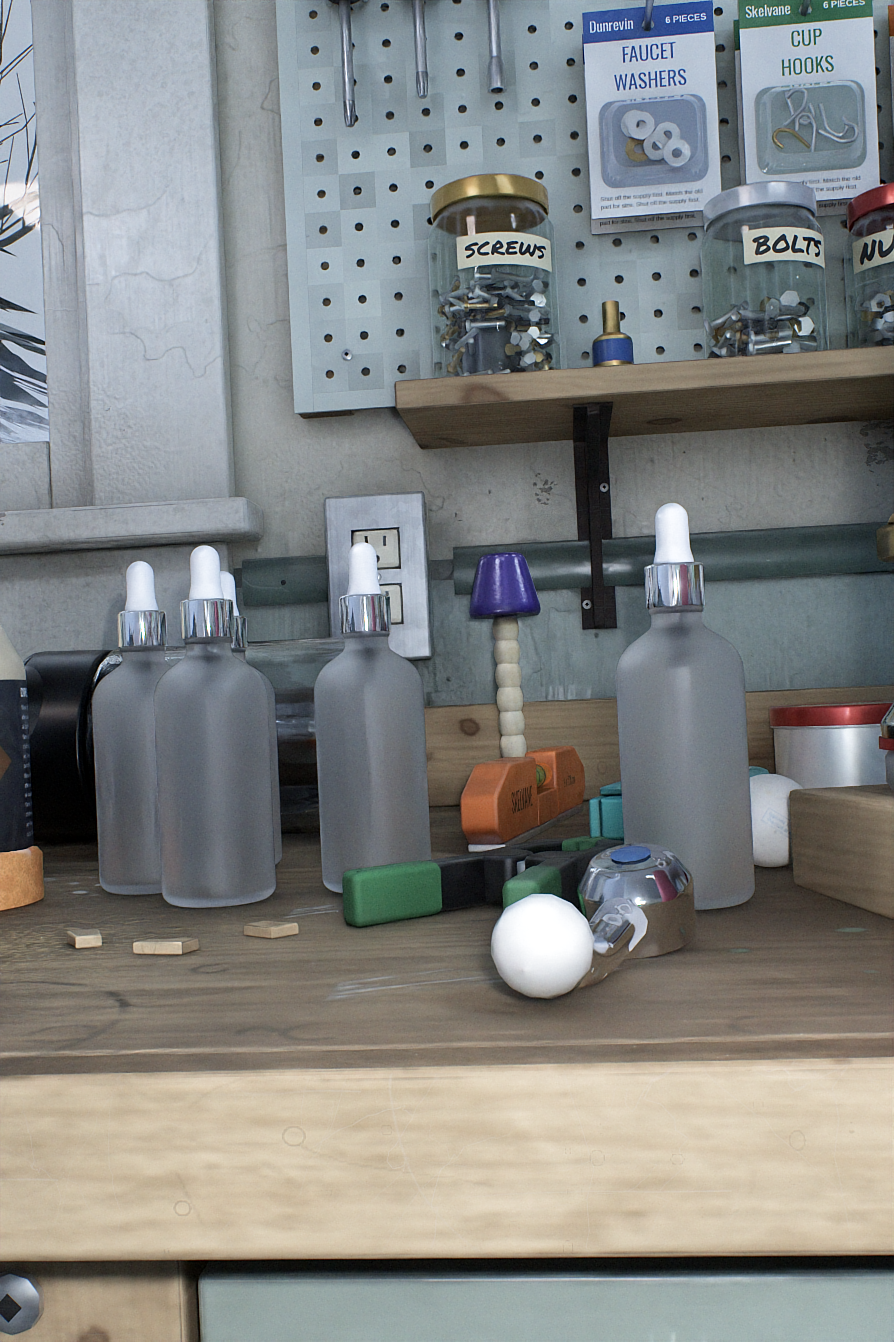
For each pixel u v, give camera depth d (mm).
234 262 940
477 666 920
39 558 933
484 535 920
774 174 852
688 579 448
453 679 921
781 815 514
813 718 783
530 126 898
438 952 390
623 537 910
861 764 774
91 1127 275
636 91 858
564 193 895
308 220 912
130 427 925
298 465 934
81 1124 275
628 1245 264
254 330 938
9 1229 276
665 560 453
